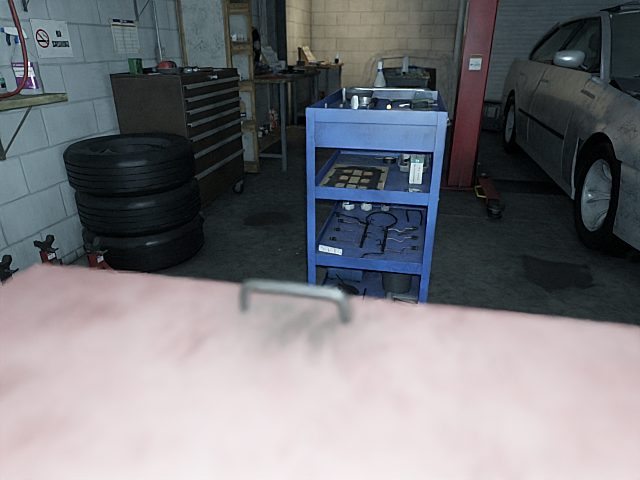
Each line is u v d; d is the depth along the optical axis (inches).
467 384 15.77
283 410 14.63
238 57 158.24
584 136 109.70
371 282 83.30
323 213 131.90
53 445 13.35
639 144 85.24
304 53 276.46
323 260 66.43
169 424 14.09
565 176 124.90
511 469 12.61
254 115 164.27
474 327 18.95
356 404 14.88
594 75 118.29
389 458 12.94
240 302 19.84
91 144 97.42
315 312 20.00
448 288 91.33
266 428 13.95
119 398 15.12
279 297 21.18
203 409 14.67
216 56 138.99
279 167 181.36
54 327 18.91
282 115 166.64
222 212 132.59
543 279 94.88
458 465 12.73
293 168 179.92
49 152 92.89
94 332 18.59
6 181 83.51
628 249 99.87
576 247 109.92
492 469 12.61
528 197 145.99
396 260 68.05
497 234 117.41
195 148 113.55
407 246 72.79
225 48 137.46
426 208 85.98
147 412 14.55
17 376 16.12
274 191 151.65
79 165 86.66
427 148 57.92
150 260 95.16
